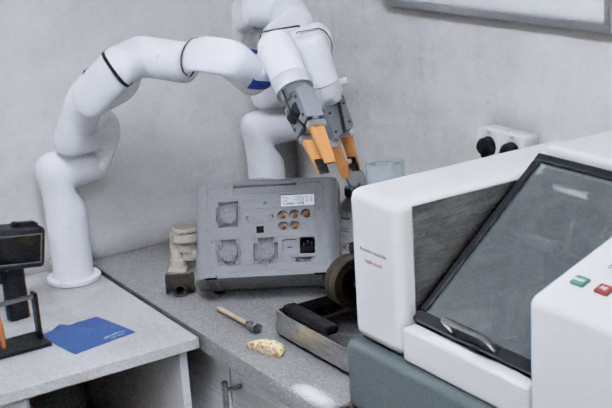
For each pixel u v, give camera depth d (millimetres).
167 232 3102
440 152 2719
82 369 2354
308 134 2314
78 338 2504
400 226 1927
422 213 1938
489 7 2457
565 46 2314
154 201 3062
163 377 2597
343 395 2172
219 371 2551
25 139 2844
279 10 2659
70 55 2858
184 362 2508
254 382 2327
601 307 1603
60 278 2819
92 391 3018
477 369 1817
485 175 2033
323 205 2633
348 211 2729
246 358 2356
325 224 2619
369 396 2062
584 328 1597
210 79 3071
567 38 2305
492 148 2489
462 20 2557
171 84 3015
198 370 2644
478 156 2543
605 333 1566
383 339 2023
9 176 2843
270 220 2636
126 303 2686
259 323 2525
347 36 2936
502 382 1772
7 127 2814
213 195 2668
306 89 2304
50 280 2831
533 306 1677
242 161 3175
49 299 2741
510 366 1925
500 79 2494
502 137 2465
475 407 1815
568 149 2011
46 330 2561
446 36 2614
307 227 2622
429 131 2737
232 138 3143
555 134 2389
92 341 2485
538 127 2427
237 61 2320
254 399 2436
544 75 2380
